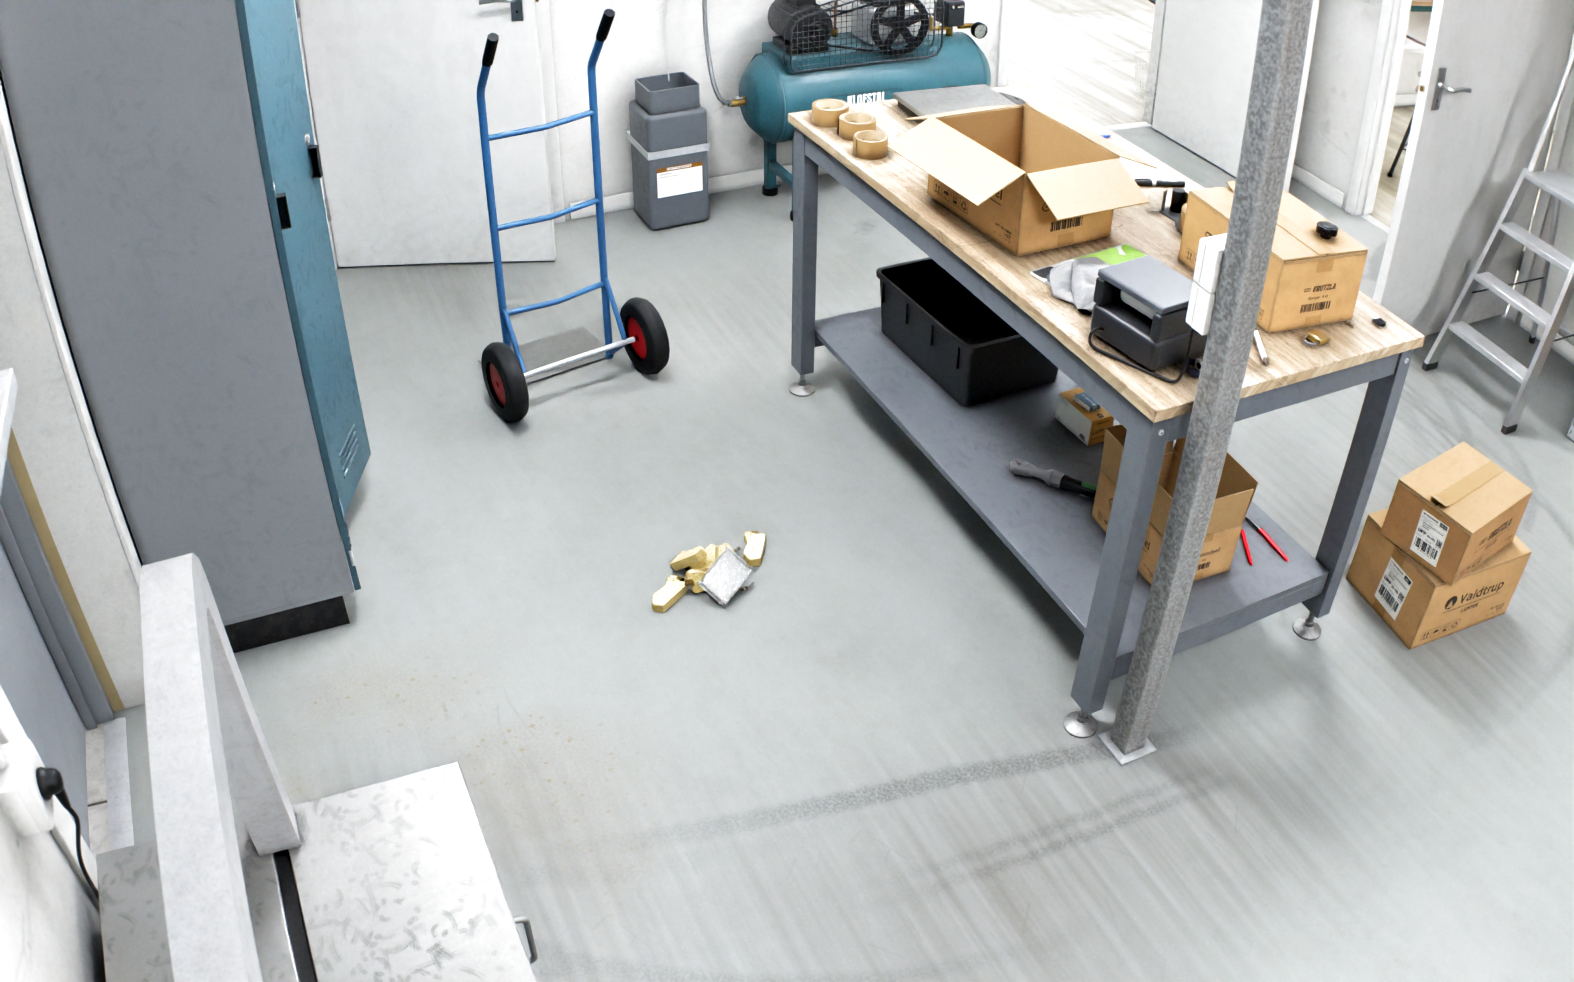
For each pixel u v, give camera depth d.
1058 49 6.751
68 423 2.374
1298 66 1.774
